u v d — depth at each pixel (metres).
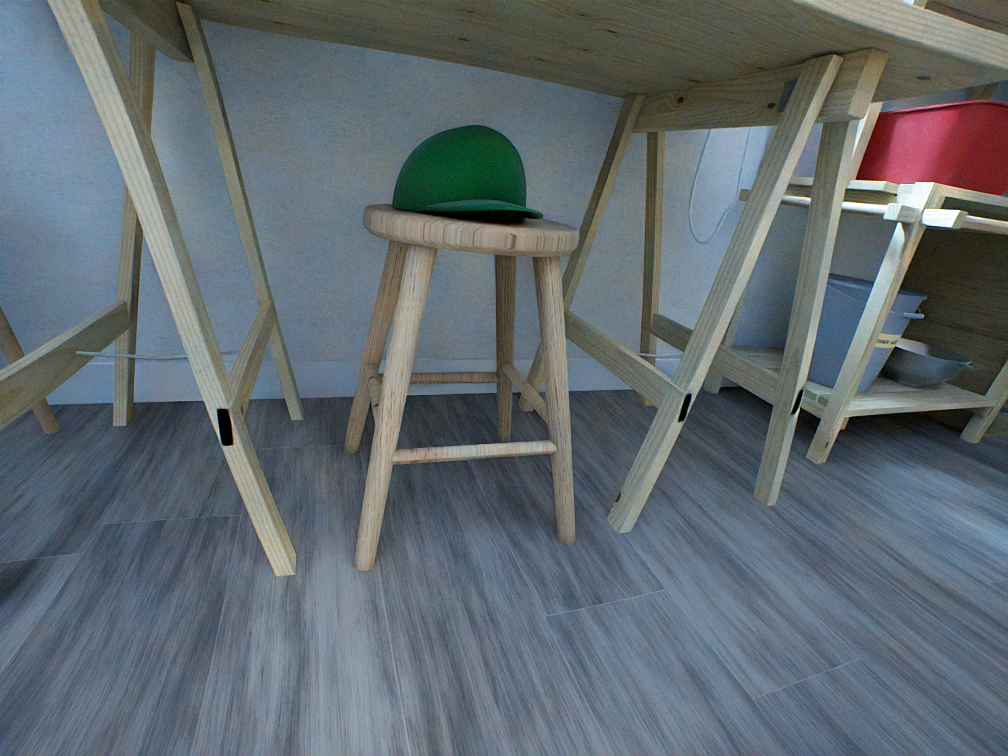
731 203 1.219
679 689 0.521
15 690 0.436
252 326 0.736
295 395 0.964
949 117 0.834
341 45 0.824
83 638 0.487
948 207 1.029
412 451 0.625
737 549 0.763
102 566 0.575
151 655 0.480
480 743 0.446
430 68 0.885
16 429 0.820
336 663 0.507
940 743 0.492
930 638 0.621
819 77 0.551
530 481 0.887
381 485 0.613
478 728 0.460
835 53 0.549
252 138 0.844
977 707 0.537
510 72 0.906
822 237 0.661
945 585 0.725
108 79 0.355
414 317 0.573
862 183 0.937
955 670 0.579
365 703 0.469
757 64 0.629
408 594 0.613
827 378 1.149
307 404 1.055
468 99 0.931
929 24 0.495
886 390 1.202
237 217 0.796
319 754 0.418
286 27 0.736
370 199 0.957
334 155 0.901
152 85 0.706
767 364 1.272
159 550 0.614
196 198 0.855
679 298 1.293
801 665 0.562
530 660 0.542
